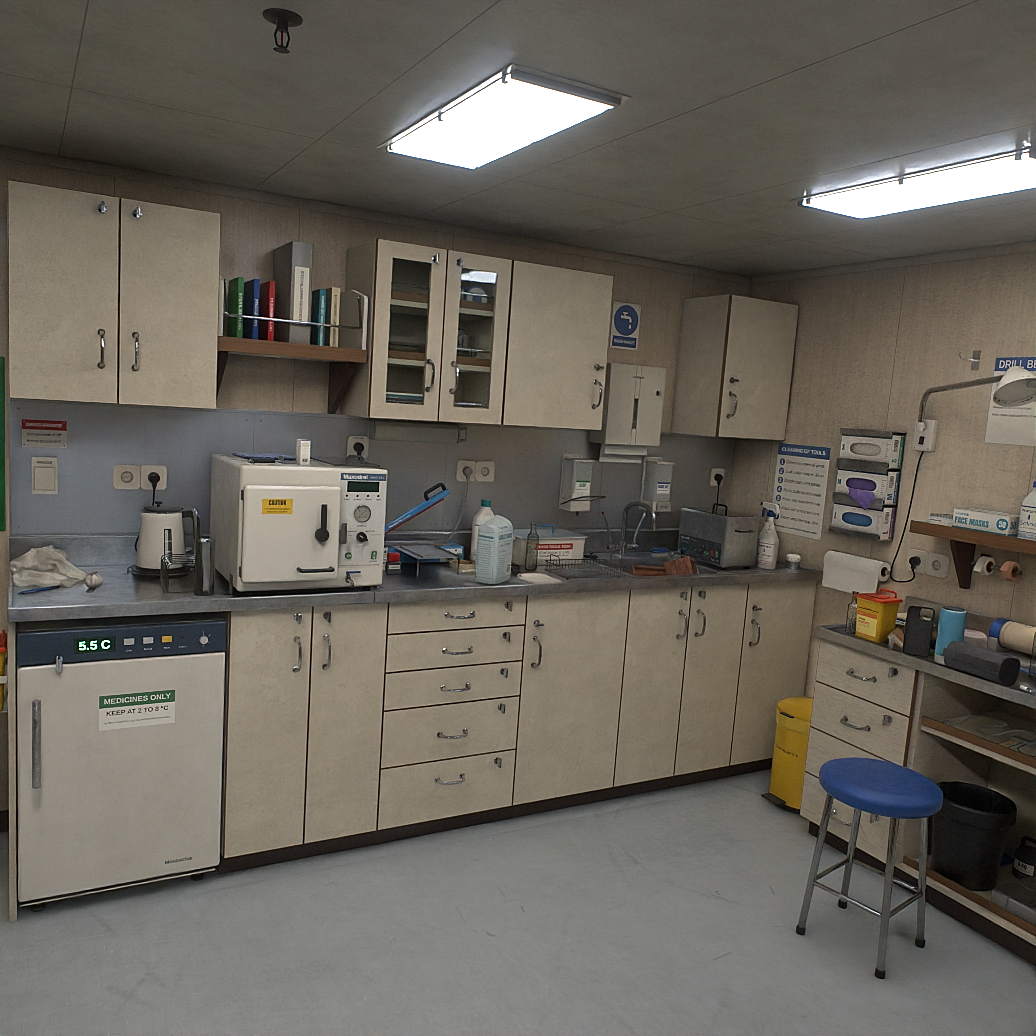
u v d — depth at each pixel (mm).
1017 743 2779
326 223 3181
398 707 2943
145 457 3002
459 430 3473
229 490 2727
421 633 2944
